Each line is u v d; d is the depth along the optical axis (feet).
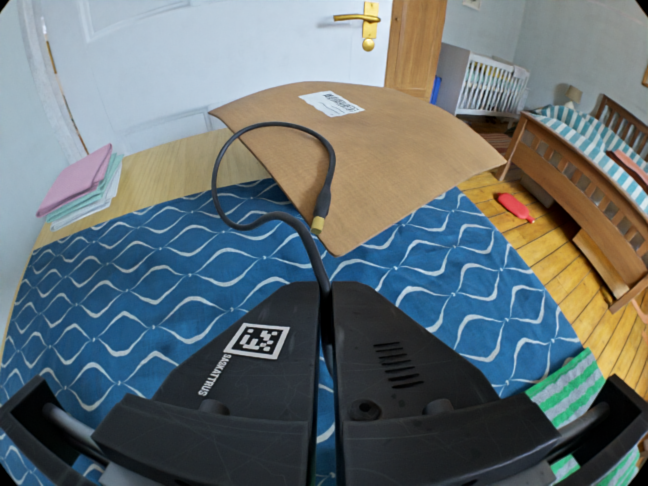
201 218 0.988
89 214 1.023
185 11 1.209
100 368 0.540
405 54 5.806
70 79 1.130
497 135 8.047
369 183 0.553
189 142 1.489
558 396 0.462
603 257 3.363
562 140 3.603
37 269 0.758
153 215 1.004
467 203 1.057
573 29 4.566
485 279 0.793
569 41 5.086
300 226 0.349
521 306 0.710
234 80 1.764
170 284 0.771
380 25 1.690
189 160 1.323
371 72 2.026
